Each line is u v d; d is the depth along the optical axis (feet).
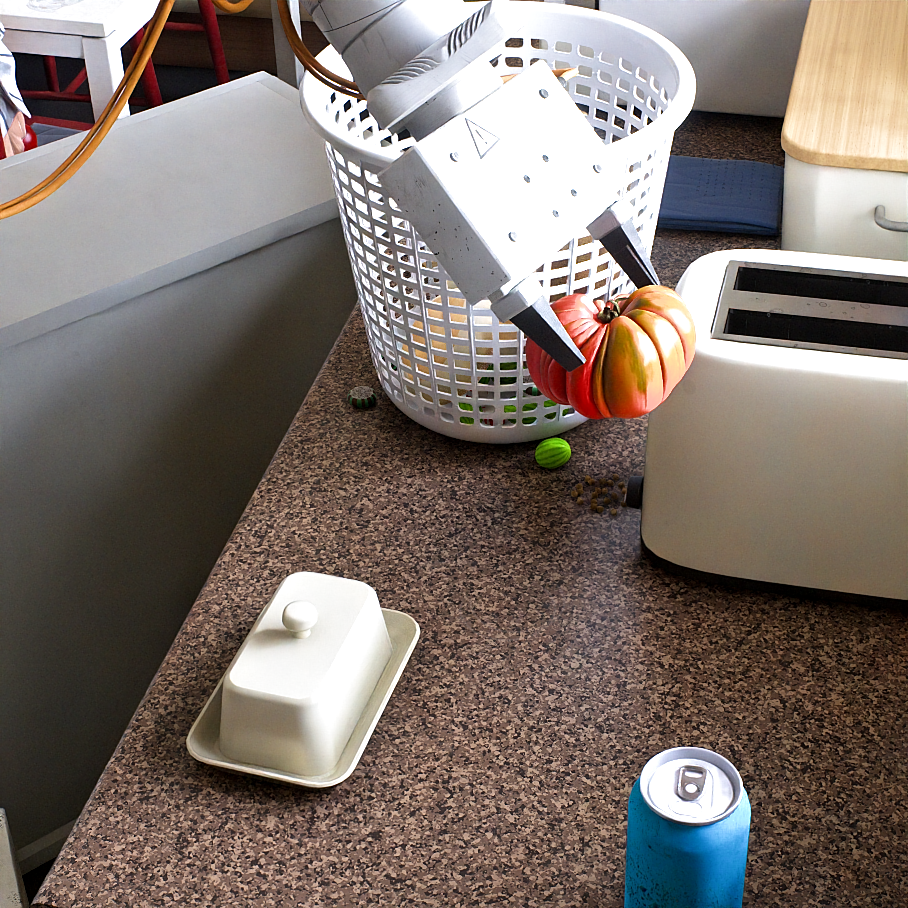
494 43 2.996
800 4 5.773
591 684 3.943
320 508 4.472
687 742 3.794
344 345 5.063
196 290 6.631
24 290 6.297
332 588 3.916
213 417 6.974
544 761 3.763
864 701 3.875
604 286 4.341
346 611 3.854
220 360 6.862
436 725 3.857
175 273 6.460
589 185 3.309
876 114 4.743
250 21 13.341
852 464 3.875
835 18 5.248
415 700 3.919
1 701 6.965
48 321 6.211
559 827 3.617
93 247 6.524
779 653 4.003
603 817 3.634
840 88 4.875
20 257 6.482
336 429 4.740
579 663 3.997
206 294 6.670
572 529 4.375
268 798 3.703
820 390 3.800
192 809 3.685
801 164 4.661
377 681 3.937
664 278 5.300
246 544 4.368
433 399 4.526
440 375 4.633
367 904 3.476
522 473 4.562
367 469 4.595
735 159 5.814
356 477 4.570
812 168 4.644
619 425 4.715
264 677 3.698
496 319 4.290
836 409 3.811
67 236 6.595
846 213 4.694
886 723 3.821
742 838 3.151
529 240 3.139
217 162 7.029
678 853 3.118
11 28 8.497
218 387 6.919
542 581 4.224
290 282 6.901
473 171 3.113
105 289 6.300
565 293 4.724
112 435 6.699
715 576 4.148
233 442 7.101
